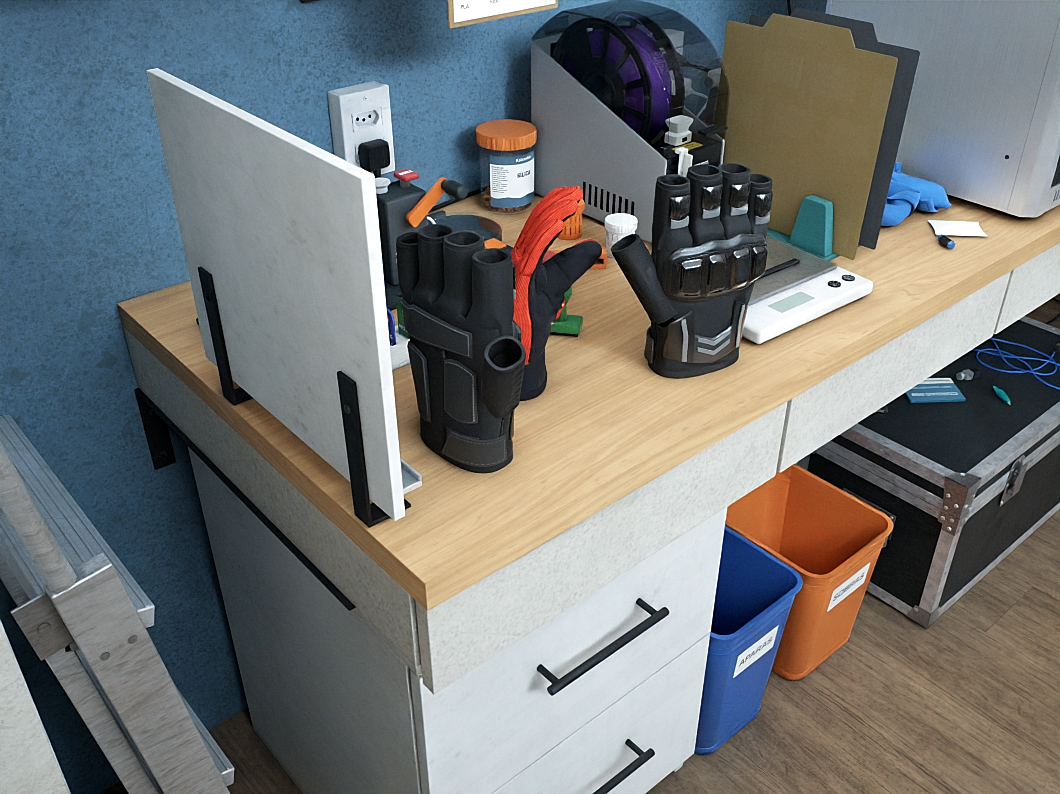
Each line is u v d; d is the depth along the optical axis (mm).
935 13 1405
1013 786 1551
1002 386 1906
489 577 884
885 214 1391
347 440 841
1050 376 1936
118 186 1173
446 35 1386
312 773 1447
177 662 1536
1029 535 2029
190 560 1471
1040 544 2020
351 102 1292
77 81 1096
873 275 1291
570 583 976
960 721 1654
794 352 1128
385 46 1330
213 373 1091
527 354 1018
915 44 1443
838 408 1210
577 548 958
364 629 1058
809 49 1260
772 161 1357
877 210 1314
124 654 834
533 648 1109
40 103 1081
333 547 952
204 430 1138
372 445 816
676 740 1474
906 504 1754
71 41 1075
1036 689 1710
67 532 937
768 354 1124
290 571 1182
